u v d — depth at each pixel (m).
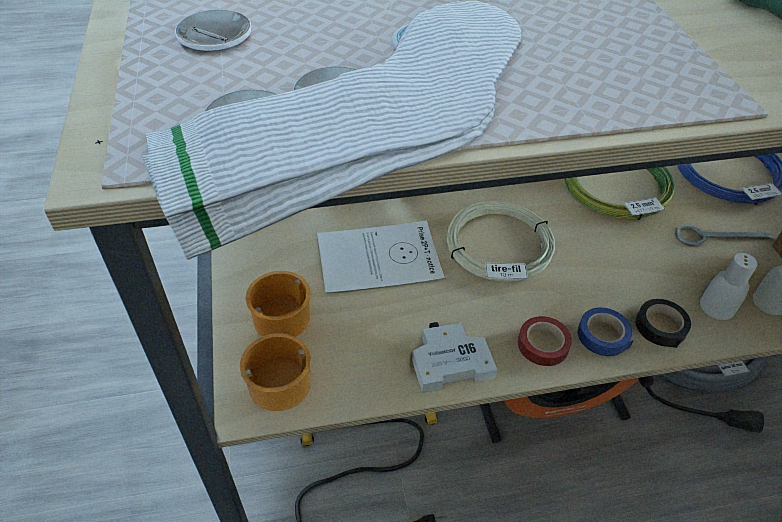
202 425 0.600
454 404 0.690
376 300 0.782
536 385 0.705
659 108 0.446
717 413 1.156
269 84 0.457
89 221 0.383
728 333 0.758
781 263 0.836
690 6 0.558
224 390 0.694
